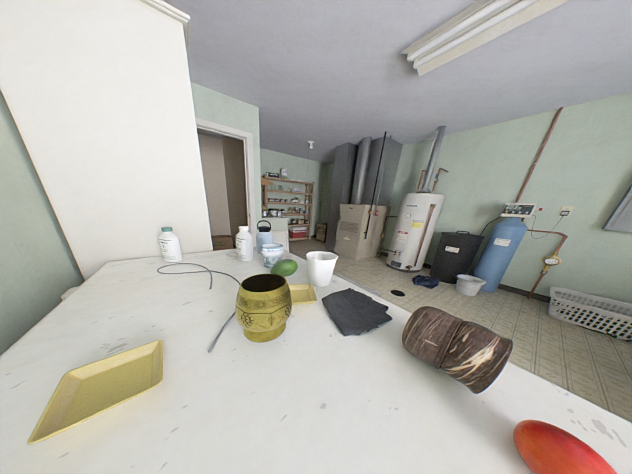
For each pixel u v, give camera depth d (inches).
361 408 7.68
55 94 17.56
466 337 8.36
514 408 8.00
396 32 38.74
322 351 10.57
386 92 58.98
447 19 35.58
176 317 12.90
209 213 121.48
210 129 66.69
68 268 21.06
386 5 33.68
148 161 22.86
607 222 57.51
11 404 7.18
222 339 11.09
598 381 37.92
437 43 37.84
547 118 65.21
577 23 35.09
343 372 9.30
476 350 7.86
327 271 18.10
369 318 13.45
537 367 40.64
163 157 23.56
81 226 21.30
